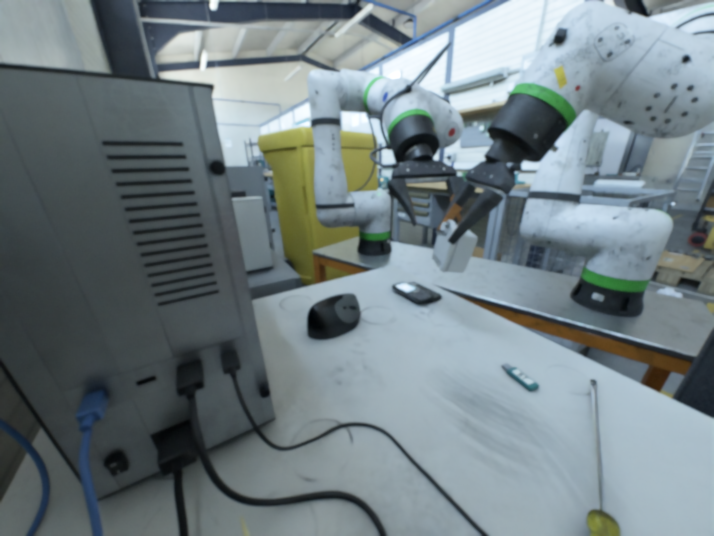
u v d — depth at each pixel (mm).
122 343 224
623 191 1649
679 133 331
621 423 338
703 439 315
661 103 321
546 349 477
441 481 281
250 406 312
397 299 661
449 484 278
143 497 269
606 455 302
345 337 519
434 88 2659
